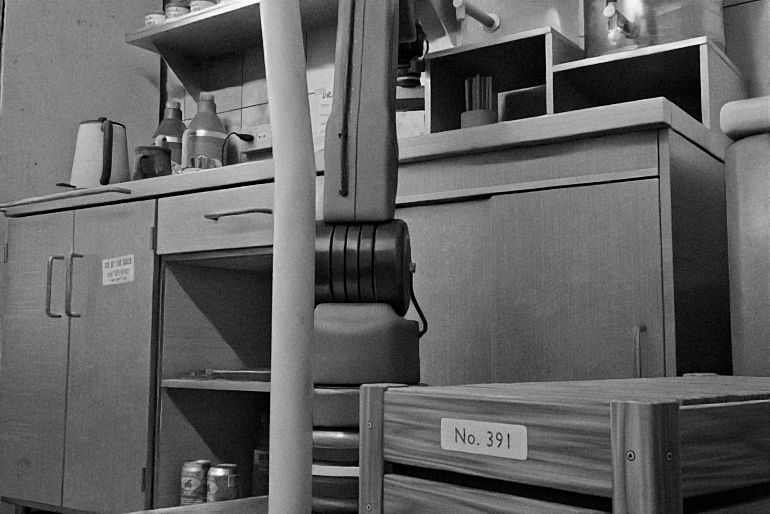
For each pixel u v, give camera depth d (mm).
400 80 1872
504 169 1445
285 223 821
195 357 1974
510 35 1720
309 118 853
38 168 2387
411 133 2233
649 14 1591
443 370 1505
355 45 1286
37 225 2159
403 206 1595
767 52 1750
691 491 513
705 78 1495
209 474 1796
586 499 534
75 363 2021
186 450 1937
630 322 1301
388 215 1195
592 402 529
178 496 1910
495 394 592
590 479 522
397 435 660
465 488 605
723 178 1542
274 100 848
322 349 1145
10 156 2320
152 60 2738
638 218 1309
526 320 1399
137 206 1945
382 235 1173
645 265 1296
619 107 1308
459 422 610
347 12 1309
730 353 1509
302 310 814
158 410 1880
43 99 2412
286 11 869
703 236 1413
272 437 807
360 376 1128
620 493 503
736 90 1655
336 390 1116
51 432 2049
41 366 2096
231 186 1797
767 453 574
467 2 1685
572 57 1749
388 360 1141
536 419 557
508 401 578
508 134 1413
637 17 1600
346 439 1107
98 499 1929
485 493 588
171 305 1926
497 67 1883
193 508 1165
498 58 1824
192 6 2470
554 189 1392
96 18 2574
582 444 529
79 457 1981
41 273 2131
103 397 1952
